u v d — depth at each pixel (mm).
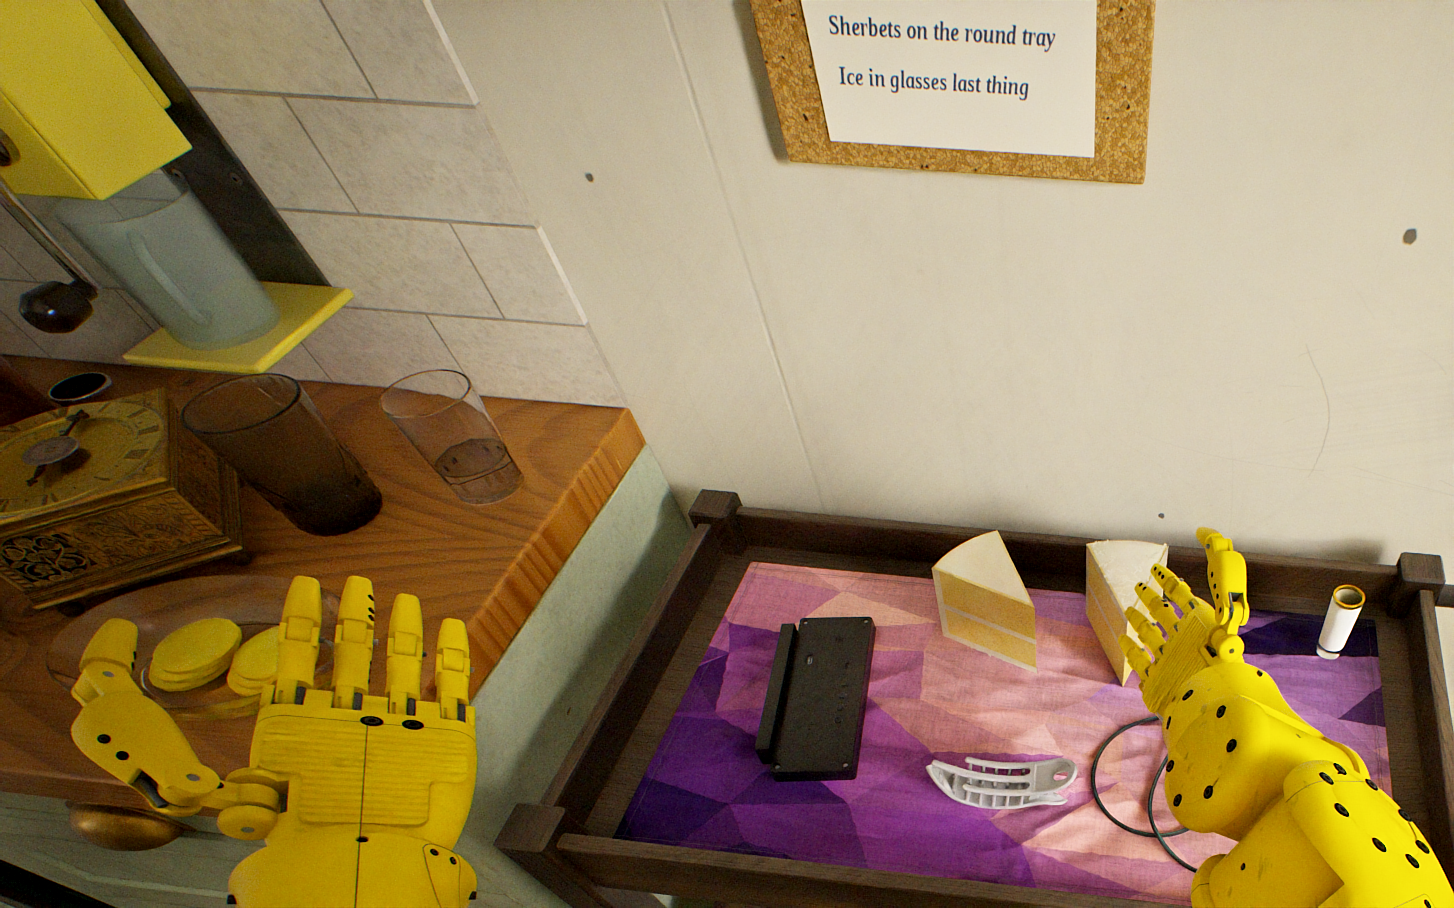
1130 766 693
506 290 693
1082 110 535
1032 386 716
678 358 736
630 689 699
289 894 293
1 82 498
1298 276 616
